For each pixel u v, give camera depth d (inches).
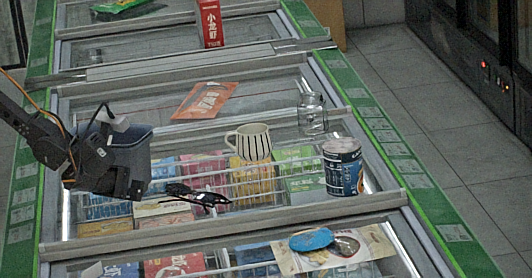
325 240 94.11
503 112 199.23
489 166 185.75
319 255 93.22
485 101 208.78
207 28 149.19
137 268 110.56
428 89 221.77
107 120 96.23
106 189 96.51
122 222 121.03
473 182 180.75
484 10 210.84
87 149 93.05
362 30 261.81
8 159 209.77
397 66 236.15
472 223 167.75
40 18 172.19
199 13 150.33
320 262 92.37
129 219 121.55
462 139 197.24
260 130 114.09
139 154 106.67
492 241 161.96
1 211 188.48
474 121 204.28
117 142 110.19
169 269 105.92
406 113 211.18
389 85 226.03
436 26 234.55
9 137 220.40
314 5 243.03
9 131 223.50
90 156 93.41
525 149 190.60
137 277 105.07
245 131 114.09
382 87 225.36
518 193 175.42
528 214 168.54
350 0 261.19
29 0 320.64
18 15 306.40
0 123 228.33
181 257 107.91
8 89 248.04
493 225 166.47
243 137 111.43
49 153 94.12
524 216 168.08
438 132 201.22
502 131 198.75
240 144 111.90
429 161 190.03
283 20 159.47
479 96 215.56
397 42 251.03
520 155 188.54
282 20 159.65
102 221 121.74
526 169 183.22
